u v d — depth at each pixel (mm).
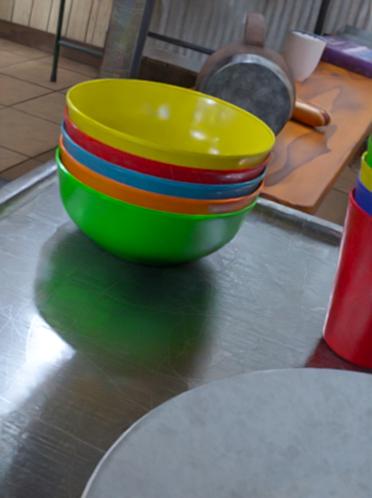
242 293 426
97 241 411
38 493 255
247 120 456
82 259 417
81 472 270
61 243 428
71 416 297
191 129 478
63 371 323
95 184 385
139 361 344
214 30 2618
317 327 411
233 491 201
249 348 376
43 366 322
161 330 372
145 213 381
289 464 217
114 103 461
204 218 389
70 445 282
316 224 529
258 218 531
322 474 219
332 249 513
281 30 2521
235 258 464
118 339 356
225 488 200
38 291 376
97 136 375
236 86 840
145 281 412
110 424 299
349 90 1433
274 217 535
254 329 393
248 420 223
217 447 210
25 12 2984
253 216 532
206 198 385
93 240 416
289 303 428
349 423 236
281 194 802
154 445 200
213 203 385
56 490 259
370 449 230
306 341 395
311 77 1452
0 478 256
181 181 375
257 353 373
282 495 207
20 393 302
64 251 420
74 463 274
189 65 2699
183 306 398
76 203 400
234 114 464
